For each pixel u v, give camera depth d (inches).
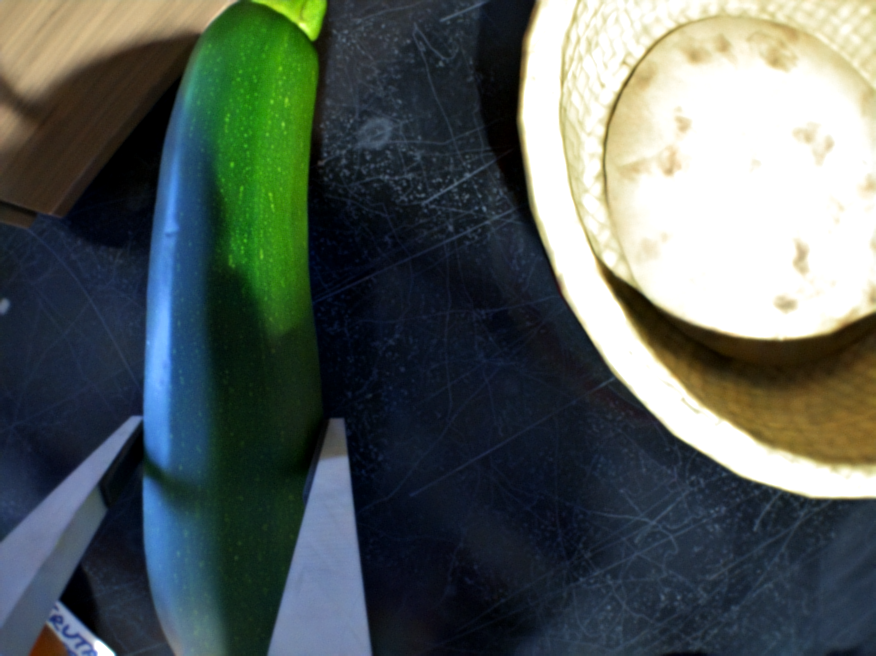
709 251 9.64
